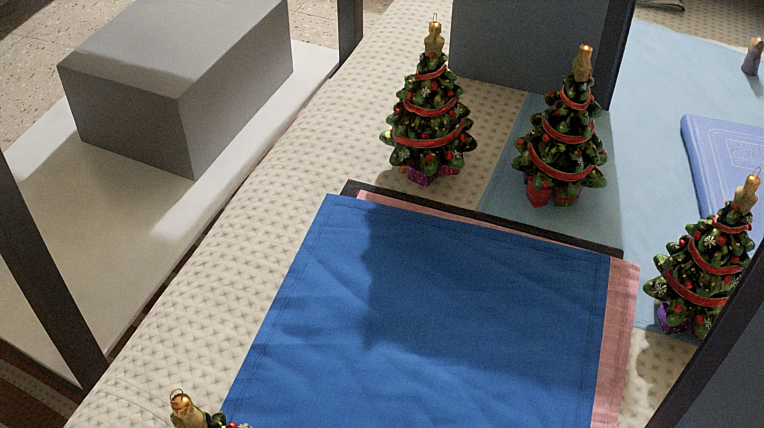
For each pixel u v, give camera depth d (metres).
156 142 1.135
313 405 0.478
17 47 1.919
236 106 1.214
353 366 0.500
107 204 1.128
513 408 0.476
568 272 0.559
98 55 1.127
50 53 1.882
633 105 0.722
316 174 0.643
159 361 0.503
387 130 0.627
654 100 0.730
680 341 0.515
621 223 0.602
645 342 0.515
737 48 0.818
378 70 0.758
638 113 0.712
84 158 1.210
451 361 0.503
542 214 0.609
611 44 0.656
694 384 0.380
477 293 0.546
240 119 1.242
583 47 0.520
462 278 0.556
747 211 0.433
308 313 0.532
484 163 0.655
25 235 0.663
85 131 1.213
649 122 0.702
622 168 0.652
